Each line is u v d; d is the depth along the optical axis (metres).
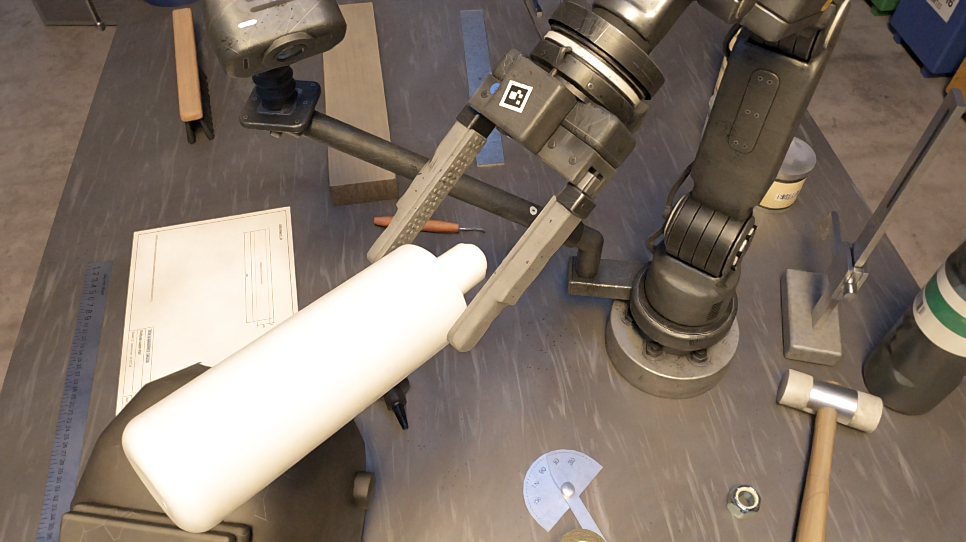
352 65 1.120
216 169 1.032
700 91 1.144
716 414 0.793
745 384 0.816
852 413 0.757
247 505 0.514
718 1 0.356
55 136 2.441
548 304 0.885
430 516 0.722
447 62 1.190
